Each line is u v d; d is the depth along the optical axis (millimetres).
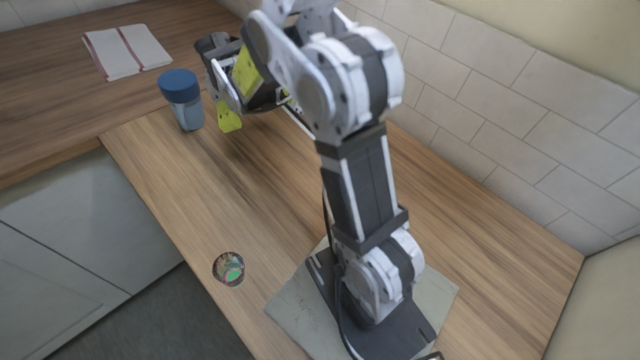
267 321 459
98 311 1095
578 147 489
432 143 707
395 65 236
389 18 613
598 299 461
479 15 500
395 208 342
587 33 414
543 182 563
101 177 759
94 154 708
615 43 400
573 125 477
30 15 867
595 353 387
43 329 962
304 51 234
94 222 831
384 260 326
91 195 771
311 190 616
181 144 658
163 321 1225
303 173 641
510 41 478
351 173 285
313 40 228
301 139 702
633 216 484
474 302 507
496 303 509
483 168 642
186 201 573
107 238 903
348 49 221
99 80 762
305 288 480
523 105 515
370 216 320
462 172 687
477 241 580
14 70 754
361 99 224
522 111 522
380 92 234
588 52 424
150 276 1192
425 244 565
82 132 652
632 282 426
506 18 474
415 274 346
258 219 564
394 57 236
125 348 1156
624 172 461
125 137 655
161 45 883
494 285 529
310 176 638
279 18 240
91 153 701
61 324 1008
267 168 640
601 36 406
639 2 365
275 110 756
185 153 644
